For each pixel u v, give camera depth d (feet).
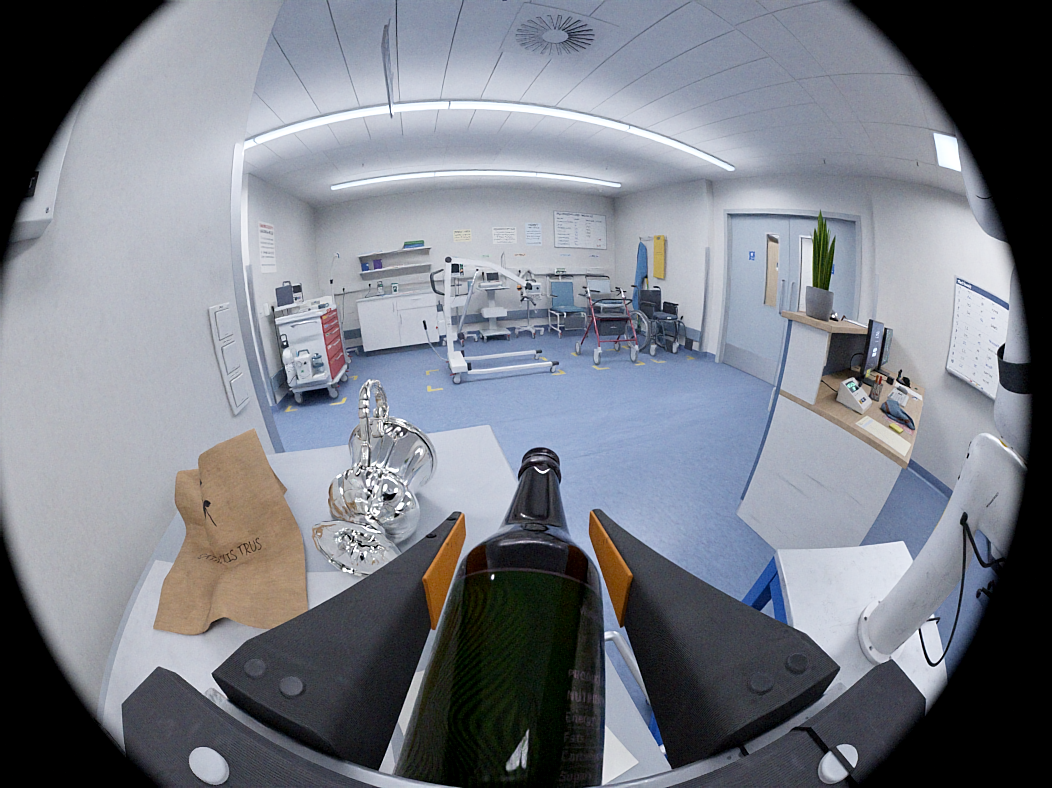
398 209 14.534
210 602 0.486
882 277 4.137
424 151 8.824
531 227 16.719
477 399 9.925
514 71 4.249
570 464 6.594
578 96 5.272
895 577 0.541
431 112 5.950
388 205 14.295
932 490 2.501
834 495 2.622
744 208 9.056
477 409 9.262
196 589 0.491
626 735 0.318
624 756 0.271
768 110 3.350
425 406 9.585
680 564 3.908
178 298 1.012
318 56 2.448
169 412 0.953
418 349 16.194
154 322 0.829
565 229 17.172
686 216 11.987
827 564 0.904
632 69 3.689
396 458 0.850
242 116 1.107
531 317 18.716
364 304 14.380
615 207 17.175
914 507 2.593
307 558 0.738
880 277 4.216
